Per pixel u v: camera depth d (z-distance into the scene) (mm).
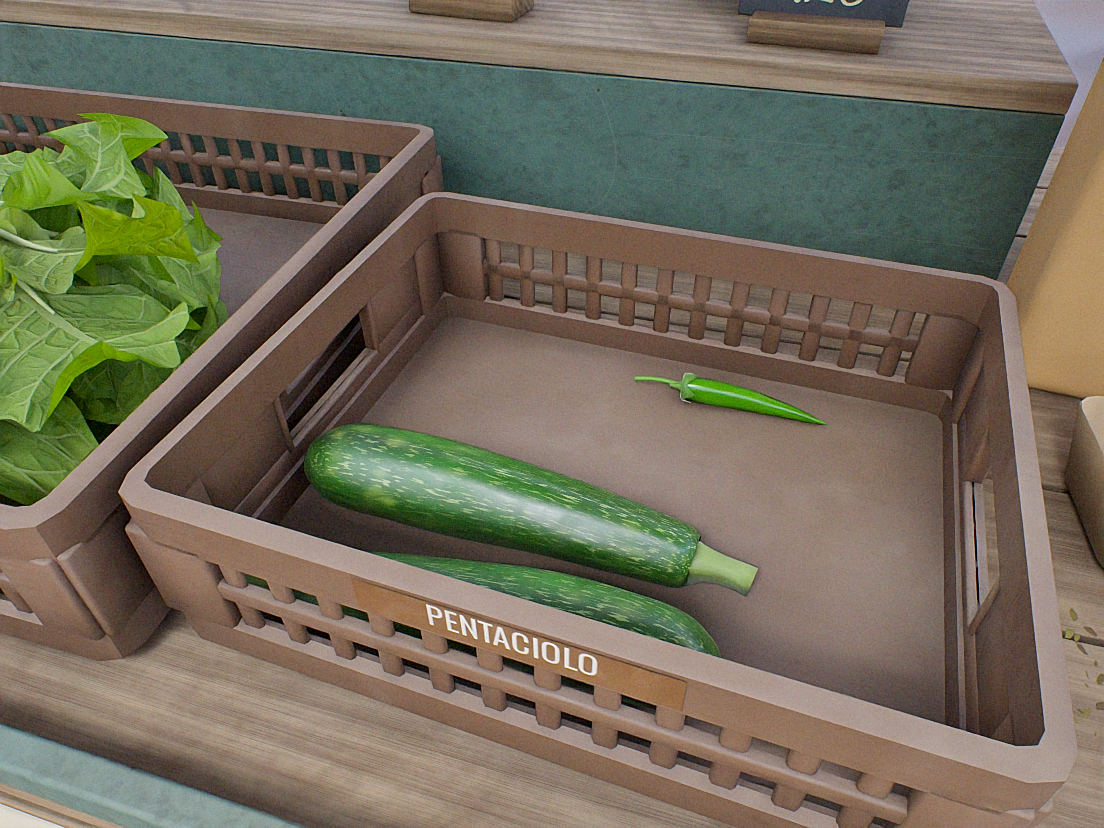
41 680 358
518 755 329
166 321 415
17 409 372
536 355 517
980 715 292
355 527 409
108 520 326
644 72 554
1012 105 501
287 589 311
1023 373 353
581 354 517
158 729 339
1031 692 245
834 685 339
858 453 445
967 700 310
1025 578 273
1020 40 547
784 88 534
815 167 562
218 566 322
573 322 518
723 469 437
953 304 422
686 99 558
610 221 464
